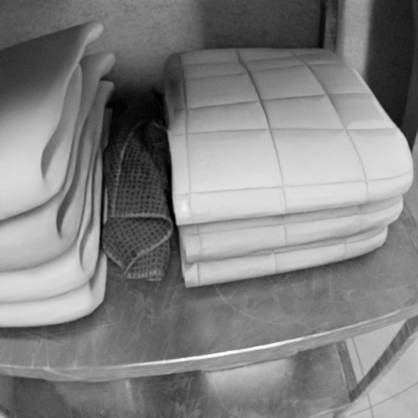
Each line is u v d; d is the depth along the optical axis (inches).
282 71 17.08
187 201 12.32
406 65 25.94
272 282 15.60
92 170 16.53
